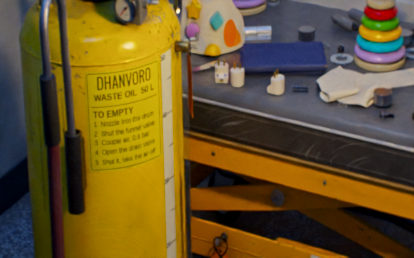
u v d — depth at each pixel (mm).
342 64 2858
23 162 3581
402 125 2581
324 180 2679
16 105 3524
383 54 2818
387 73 2803
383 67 2815
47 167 2293
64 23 2295
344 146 2612
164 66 2451
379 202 2626
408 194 2585
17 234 3419
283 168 2727
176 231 2589
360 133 2588
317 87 2754
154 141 2471
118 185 2458
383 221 3431
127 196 2471
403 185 2574
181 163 2586
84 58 2375
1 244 3375
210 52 2904
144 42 2408
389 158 2565
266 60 2828
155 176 2495
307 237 3368
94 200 2463
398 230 3388
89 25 2405
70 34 2390
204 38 2917
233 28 2930
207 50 2909
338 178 2662
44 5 2196
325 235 3374
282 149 2694
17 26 3480
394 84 2749
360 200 2649
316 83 2753
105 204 2466
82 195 2420
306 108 2664
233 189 2885
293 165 2711
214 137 2786
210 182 3441
